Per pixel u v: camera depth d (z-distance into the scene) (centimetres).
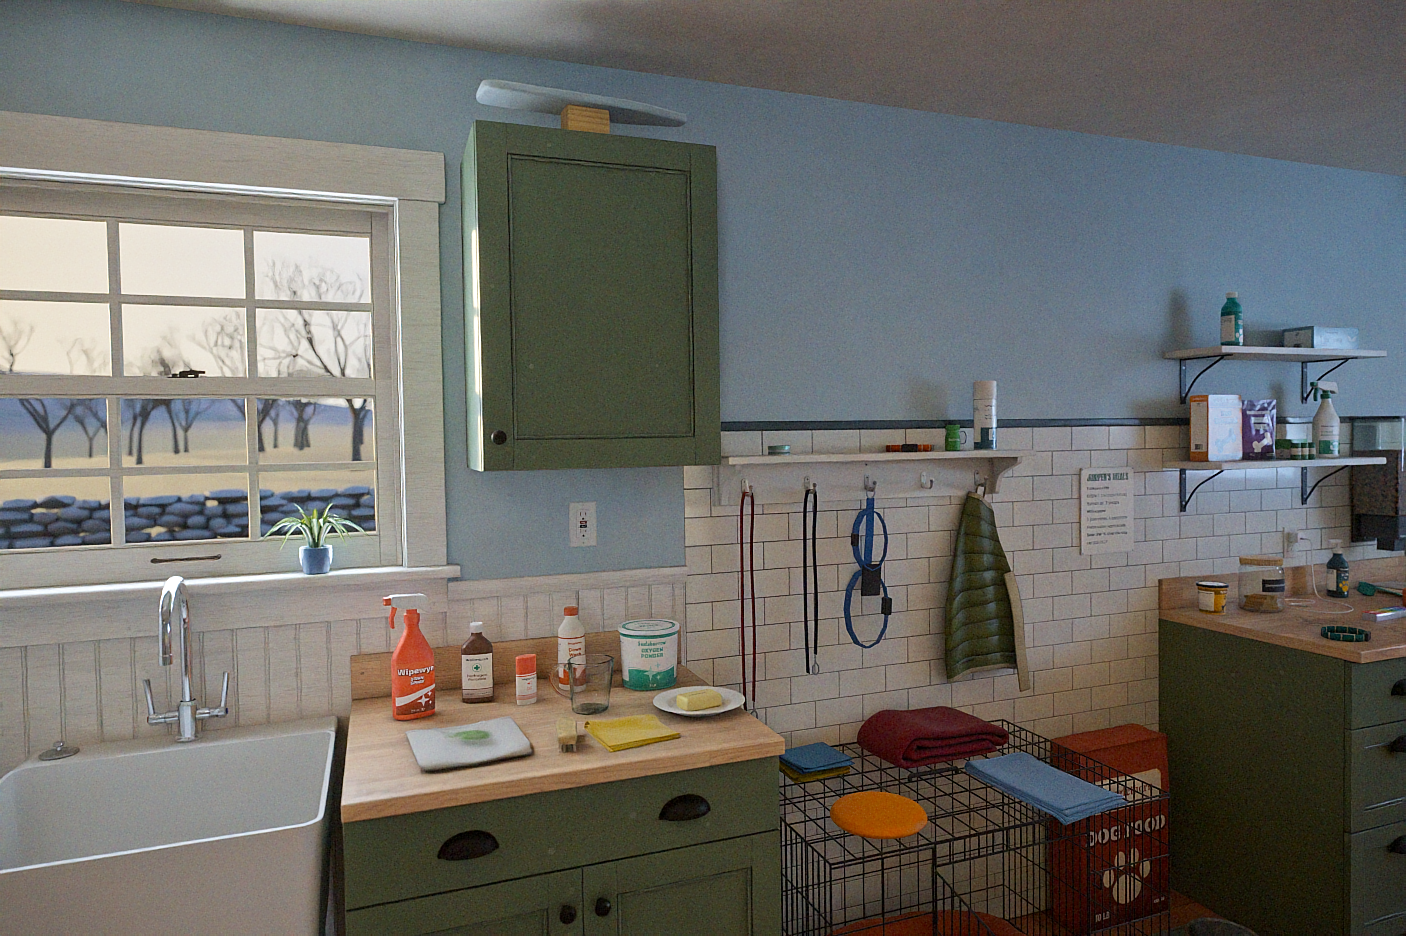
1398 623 264.4
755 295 238.3
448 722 185.3
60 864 132.5
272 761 187.6
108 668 187.1
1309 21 203.4
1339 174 318.5
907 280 255.1
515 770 157.7
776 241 240.1
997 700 269.6
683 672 221.8
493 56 212.6
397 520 209.7
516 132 182.4
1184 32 208.1
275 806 187.4
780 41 209.5
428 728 181.6
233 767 185.0
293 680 199.9
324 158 197.8
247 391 199.4
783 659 243.5
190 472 196.0
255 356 203.8
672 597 231.7
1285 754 251.8
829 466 245.2
